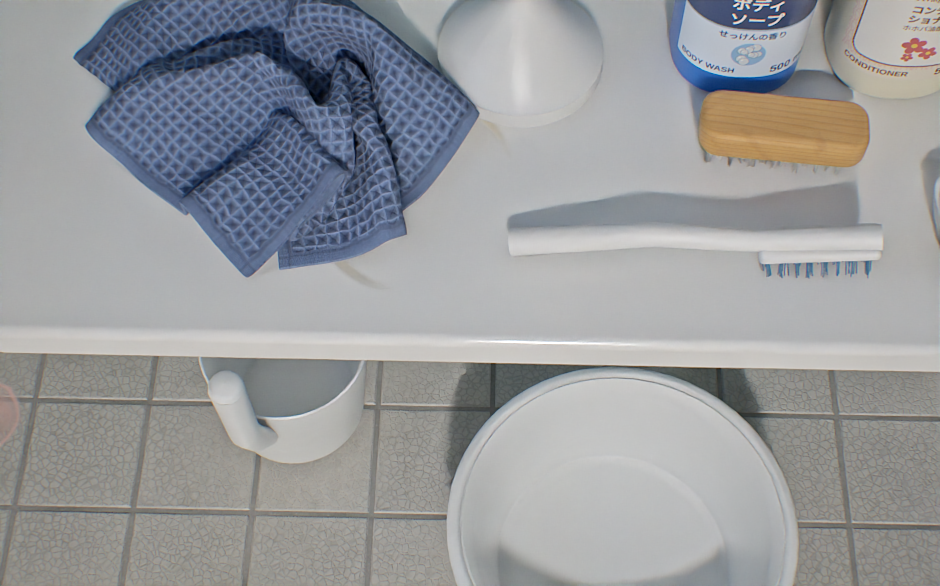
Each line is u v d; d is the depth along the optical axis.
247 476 1.220
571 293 0.792
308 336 0.780
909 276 0.799
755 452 1.126
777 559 1.086
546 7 0.824
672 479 1.213
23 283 0.794
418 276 0.797
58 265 0.800
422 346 0.781
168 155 0.830
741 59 0.828
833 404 1.258
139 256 0.803
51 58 0.874
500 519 1.182
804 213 0.820
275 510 1.206
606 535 1.189
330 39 0.851
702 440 1.166
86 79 0.866
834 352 0.779
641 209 0.821
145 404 1.255
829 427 1.245
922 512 1.206
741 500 1.151
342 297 0.790
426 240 0.809
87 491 1.212
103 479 1.218
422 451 1.232
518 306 0.788
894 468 1.226
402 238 0.810
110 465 1.224
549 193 0.826
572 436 1.196
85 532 1.194
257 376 1.262
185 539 1.191
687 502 1.204
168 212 0.818
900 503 1.210
